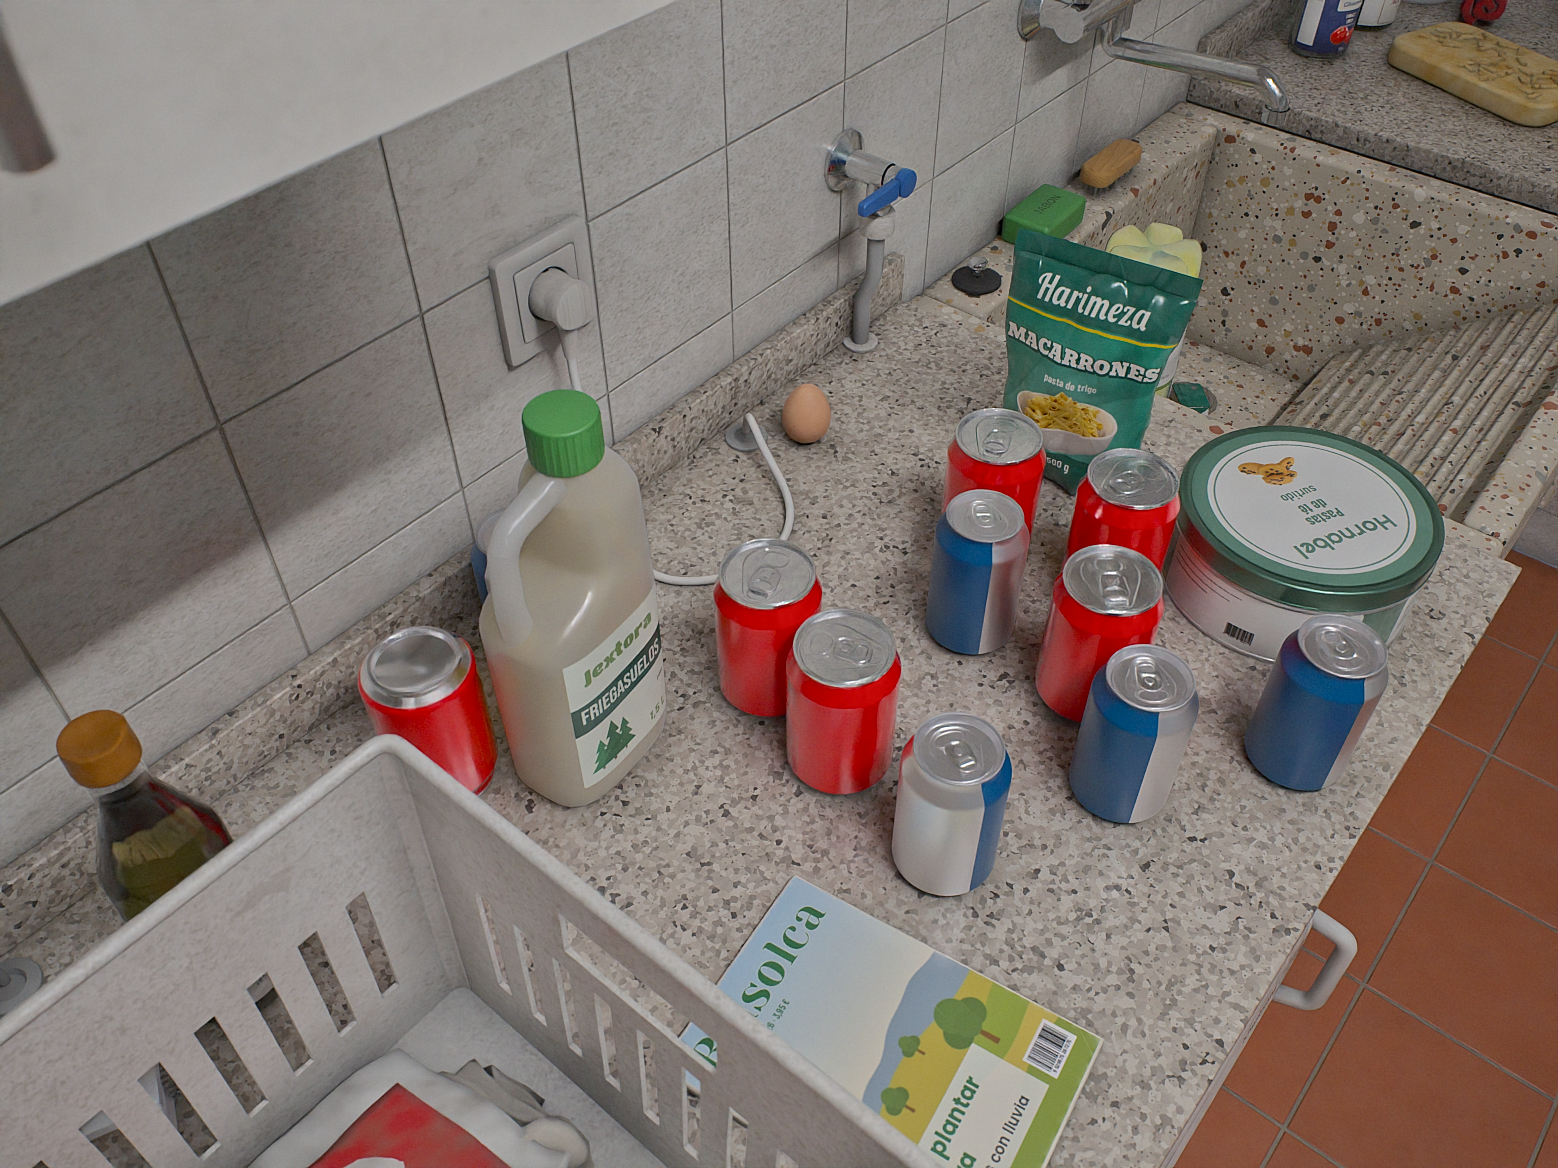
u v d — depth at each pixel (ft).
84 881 2.669
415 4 1.146
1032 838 2.777
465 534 3.176
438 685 2.586
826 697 2.609
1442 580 3.319
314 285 2.500
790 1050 1.692
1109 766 2.665
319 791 1.993
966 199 4.387
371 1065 2.330
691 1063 1.931
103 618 2.474
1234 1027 2.474
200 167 1.060
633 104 2.948
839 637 2.684
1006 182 4.560
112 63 0.969
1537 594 7.389
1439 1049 5.494
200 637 2.679
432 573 3.127
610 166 2.982
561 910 1.955
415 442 2.903
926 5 3.677
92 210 1.007
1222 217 5.472
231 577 2.671
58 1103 1.855
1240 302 5.639
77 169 0.984
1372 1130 5.256
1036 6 4.079
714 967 2.569
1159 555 3.074
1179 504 3.030
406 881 2.264
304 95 1.103
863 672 2.614
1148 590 2.772
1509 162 4.886
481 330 2.901
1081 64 4.593
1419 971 5.748
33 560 2.304
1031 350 3.338
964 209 4.408
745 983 2.518
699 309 3.498
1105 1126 2.342
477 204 2.725
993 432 3.156
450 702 2.598
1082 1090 2.389
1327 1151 5.198
